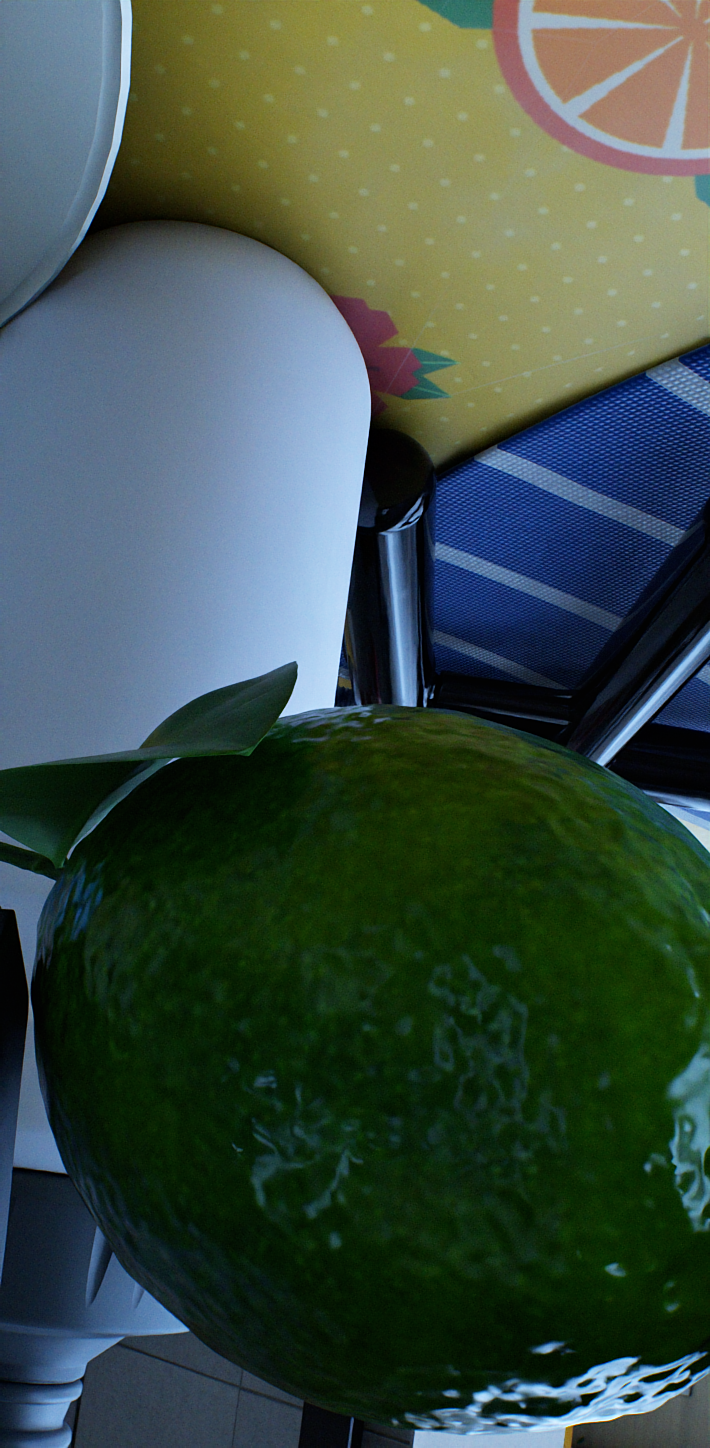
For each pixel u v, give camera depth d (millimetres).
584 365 245
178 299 205
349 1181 72
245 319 208
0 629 187
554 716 368
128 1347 1474
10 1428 170
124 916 86
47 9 161
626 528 298
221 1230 76
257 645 193
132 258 209
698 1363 78
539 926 76
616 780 92
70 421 198
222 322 206
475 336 240
